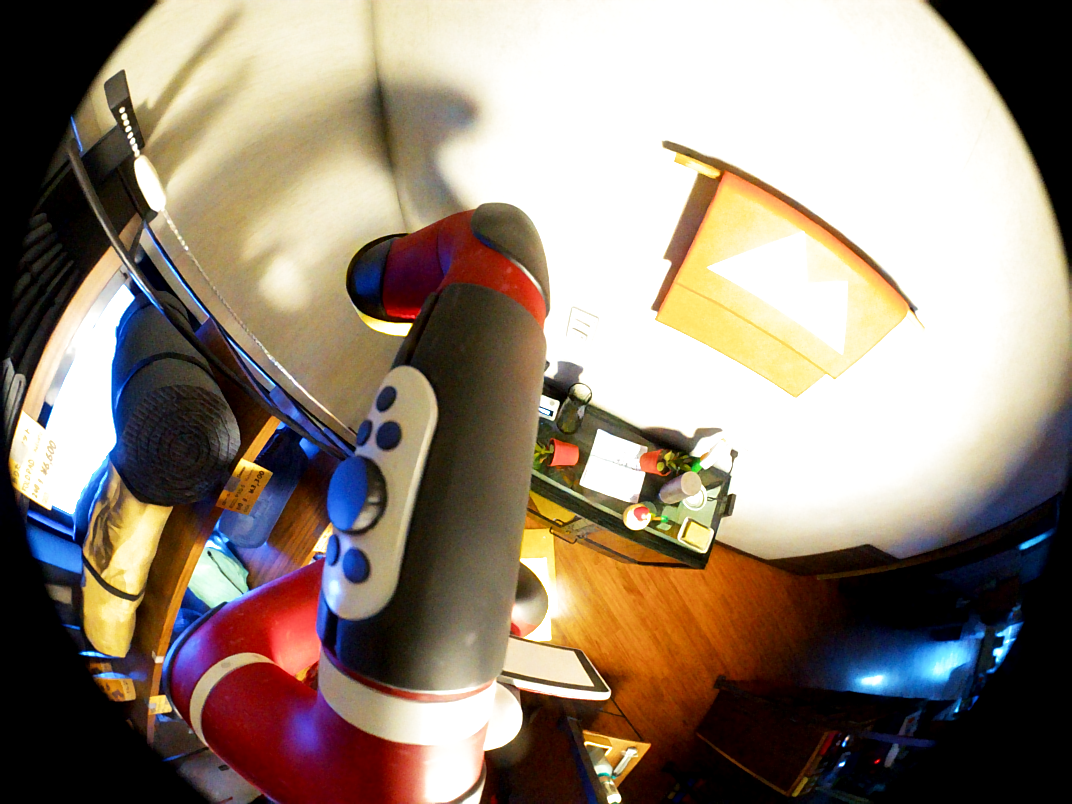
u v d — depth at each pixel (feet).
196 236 0.852
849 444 1.721
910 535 1.700
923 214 0.483
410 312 0.805
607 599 4.609
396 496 0.310
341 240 1.984
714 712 2.905
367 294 0.766
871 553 2.453
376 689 0.195
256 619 0.372
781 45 0.436
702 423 2.650
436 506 0.318
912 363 0.963
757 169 0.979
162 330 0.495
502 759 1.740
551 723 1.971
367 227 2.160
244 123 0.734
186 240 0.795
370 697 0.187
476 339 0.429
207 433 0.558
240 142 0.794
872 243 0.810
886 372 1.153
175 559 0.409
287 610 0.489
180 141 0.425
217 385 0.660
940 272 0.551
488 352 0.430
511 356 0.455
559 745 1.499
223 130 0.640
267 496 1.073
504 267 0.529
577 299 2.307
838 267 0.901
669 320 1.879
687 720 2.994
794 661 3.359
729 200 1.031
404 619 0.246
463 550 0.311
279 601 0.490
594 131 1.247
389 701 0.190
